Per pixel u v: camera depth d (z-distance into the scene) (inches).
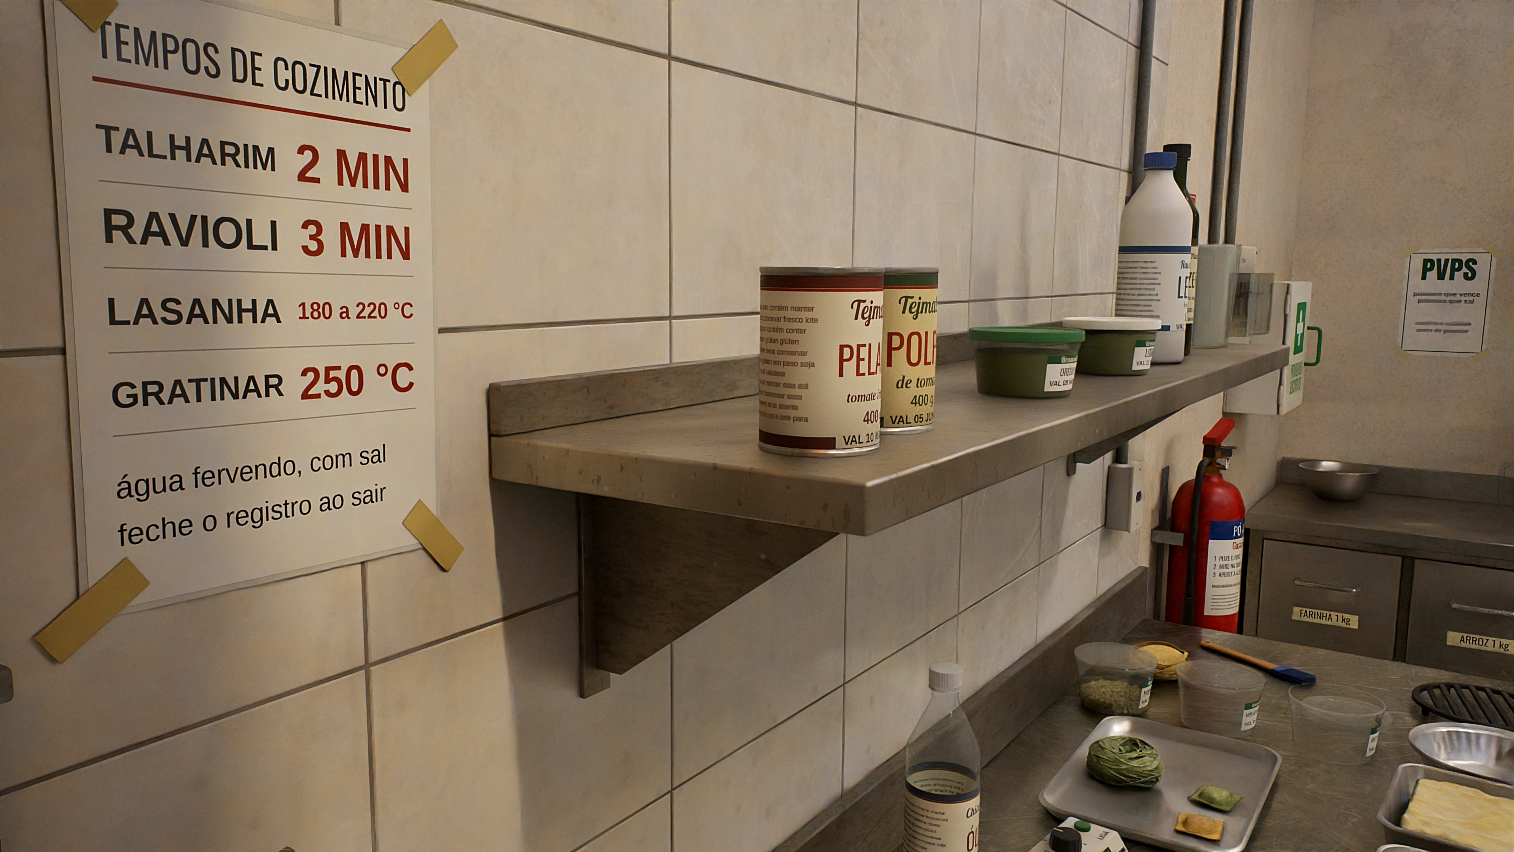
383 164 26.16
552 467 28.46
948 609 56.33
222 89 22.85
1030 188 60.53
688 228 36.03
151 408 22.22
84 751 21.84
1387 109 126.14
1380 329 128.95
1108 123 70.51
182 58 22.14
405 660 28.07
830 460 26.13
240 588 24.14
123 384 21.73
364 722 27.22
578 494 32.65
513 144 29.54
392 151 26.34
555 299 31.32
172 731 23.33
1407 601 113.02
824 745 46.73
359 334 26.02
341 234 25.40
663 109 34.50
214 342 23.16
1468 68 121.73
